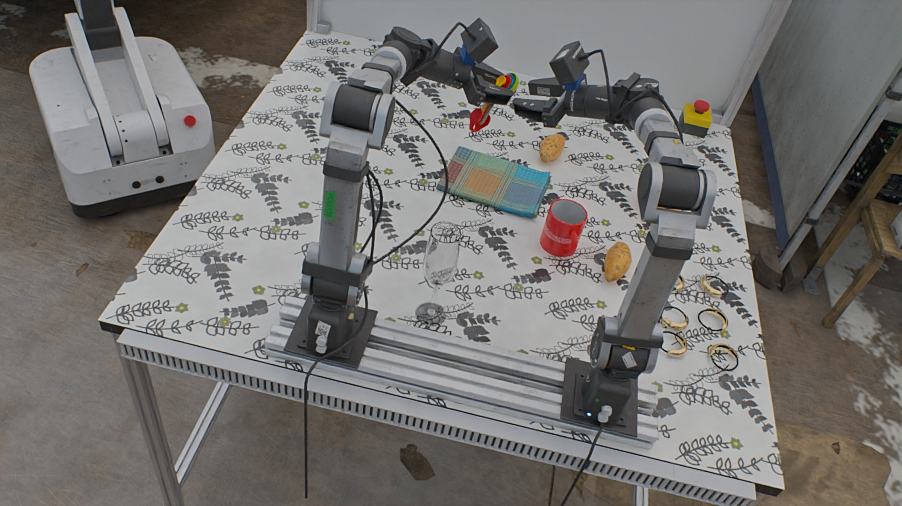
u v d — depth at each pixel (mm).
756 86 3633
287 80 1839
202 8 3734
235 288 1340
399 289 1395
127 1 3682
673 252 984
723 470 1212
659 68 1933
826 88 2767
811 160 2734
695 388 1326
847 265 3003
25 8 3506
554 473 2143
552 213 1472
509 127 1830
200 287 1330
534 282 1459
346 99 1013
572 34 1915
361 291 1162
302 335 1224
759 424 1289
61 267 2420
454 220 1556
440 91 1902
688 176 980
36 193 2644
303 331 1231
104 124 2391
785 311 2759
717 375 1355
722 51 1868
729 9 1791
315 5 1967
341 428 2146
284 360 1244
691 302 1482
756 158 3473
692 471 1206
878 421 2445
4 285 2335
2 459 1934
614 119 1220
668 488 1212
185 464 1774
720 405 1307
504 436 1203
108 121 2399
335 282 1132
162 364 1254
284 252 1421
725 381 1348
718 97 1957
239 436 2081
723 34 1837
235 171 1568
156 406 1487
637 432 1187
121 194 2531
